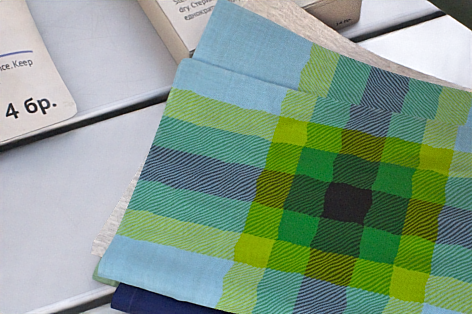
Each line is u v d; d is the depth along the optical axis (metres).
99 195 0.375
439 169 0.364
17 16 0.410
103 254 0.343
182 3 0.398
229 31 0.383
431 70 0.405
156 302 0.339
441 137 0.373
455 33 0.415
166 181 0.365
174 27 0.391
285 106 0.382
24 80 0.391
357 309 0.332
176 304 0.339
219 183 0.364
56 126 0.395
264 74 0.387
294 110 0.381
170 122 0.377
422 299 0.336
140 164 0.382
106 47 0.415
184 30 0.390
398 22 0.421
